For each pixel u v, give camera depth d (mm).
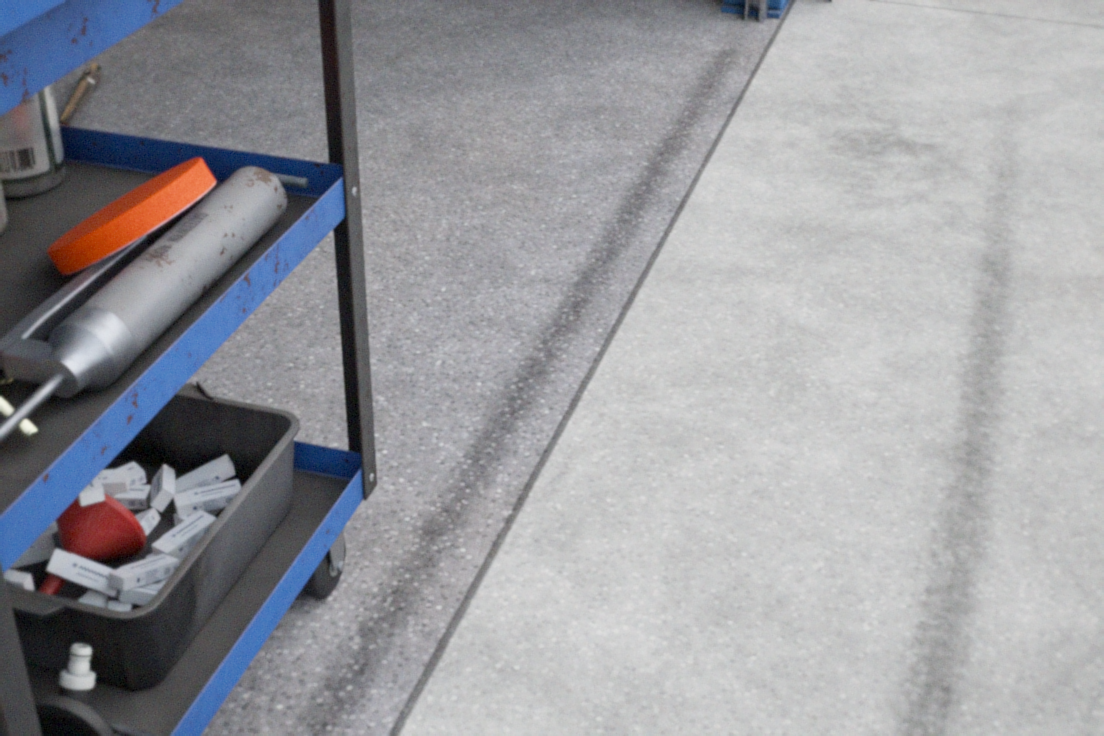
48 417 1108
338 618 1585
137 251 1268
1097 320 2133
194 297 1224
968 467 1828
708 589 1632
